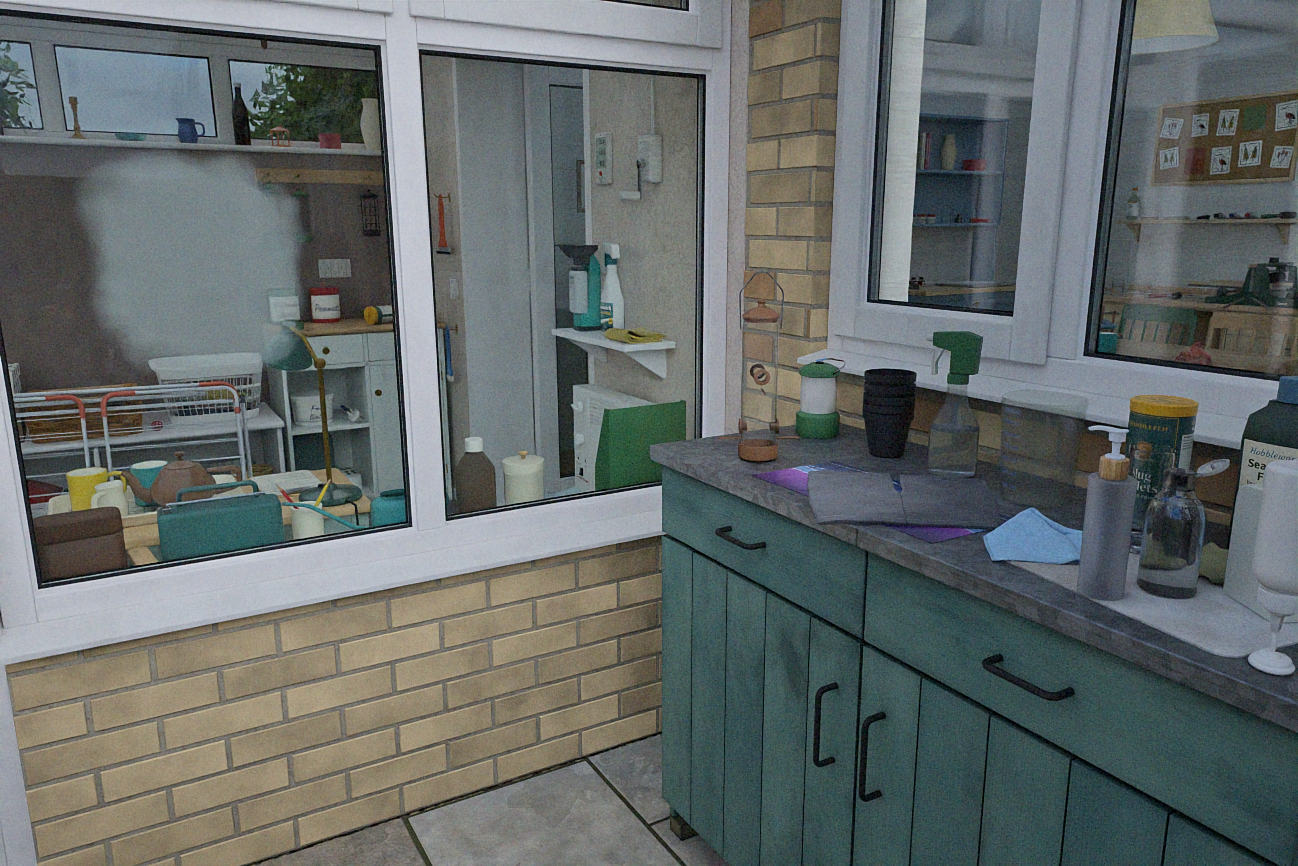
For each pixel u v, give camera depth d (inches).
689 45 85.56
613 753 93.18
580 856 78.16
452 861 77.67
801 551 59.38
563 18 78.89
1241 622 40.50
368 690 79.73
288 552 76.91
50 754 68.40
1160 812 40.11
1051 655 43.91
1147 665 38.89
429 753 83.75
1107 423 57.84
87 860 71.07
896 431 67.96
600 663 91.25
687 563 71.89
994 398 64.98
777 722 63.93
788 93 82.14
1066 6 60.00
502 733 87.22
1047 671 44.21
